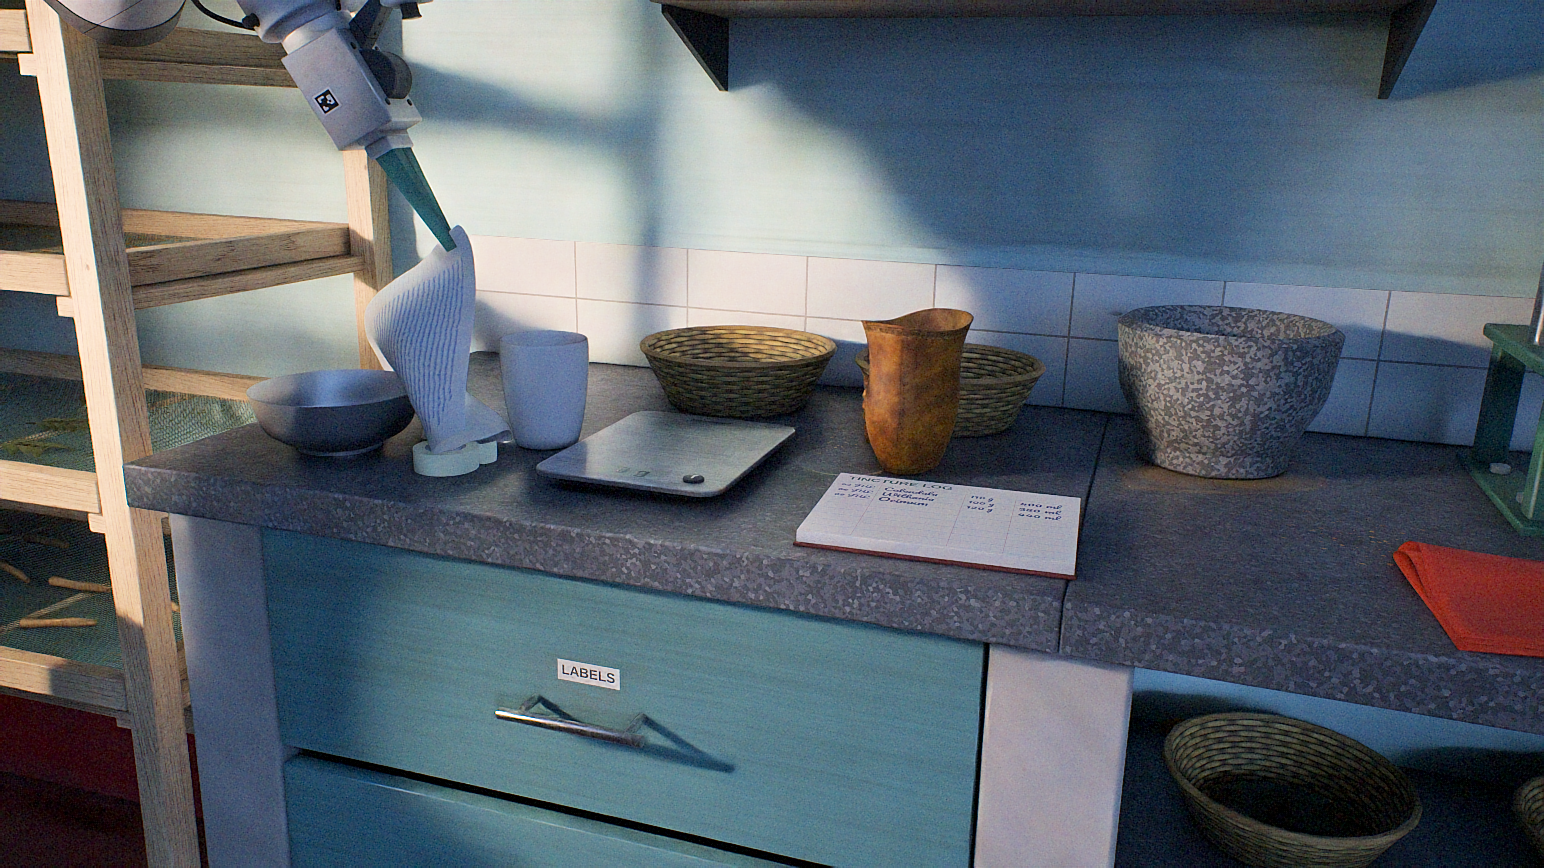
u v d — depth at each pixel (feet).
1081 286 4.076
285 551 3.334
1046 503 3.036
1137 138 3.925
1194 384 3.277
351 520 3.104
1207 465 3.393
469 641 3.202
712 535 2.860
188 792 4.192
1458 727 4.066
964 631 2.616
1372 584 2.662
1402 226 3.742
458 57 4.660
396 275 5.008
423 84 4.740
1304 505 3.197
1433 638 2.393
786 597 2.741
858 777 2.912
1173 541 2.898
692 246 4.537
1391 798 3.682
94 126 3.552
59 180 3.564
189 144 5.183
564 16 4.474
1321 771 3.917
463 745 3.300
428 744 3.341
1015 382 3.679
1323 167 3.771
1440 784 4.045
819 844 2.997
